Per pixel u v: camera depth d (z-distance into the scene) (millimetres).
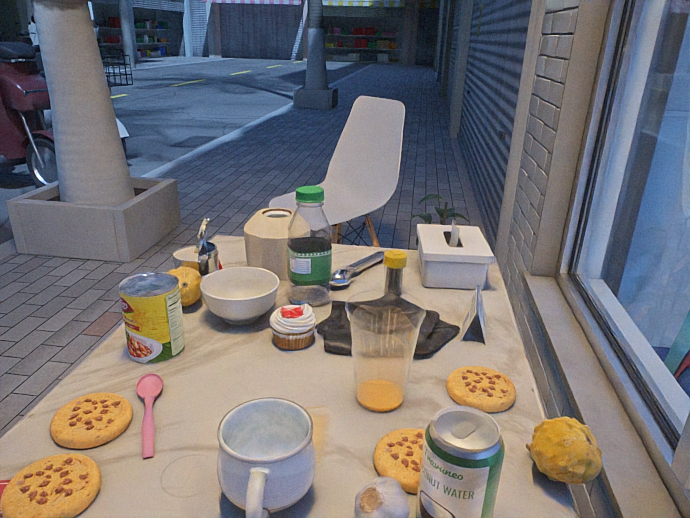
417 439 581
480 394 658
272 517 499
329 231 874
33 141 3852
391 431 613
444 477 435
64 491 503
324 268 860
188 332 801
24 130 3915
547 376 1434
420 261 1025
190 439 592
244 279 883
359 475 550
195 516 498
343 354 757
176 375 700
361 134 2511
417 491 526
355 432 609
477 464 424
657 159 1791
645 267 1936
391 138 2379
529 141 1914
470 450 424
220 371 711
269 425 543
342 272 986
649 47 1437
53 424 586
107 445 580
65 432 575
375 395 662
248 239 957
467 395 654
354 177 2574
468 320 805
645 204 1852
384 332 776
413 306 871
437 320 812
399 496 472
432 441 443
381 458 553
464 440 437
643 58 1449
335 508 511
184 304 853
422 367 733
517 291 1907
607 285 1780
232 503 513
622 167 1563
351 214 2334
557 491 538
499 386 674
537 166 1756
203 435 598
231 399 658
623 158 1554
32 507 484
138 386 664
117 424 589
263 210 989
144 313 691
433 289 961
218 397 661
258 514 431
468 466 424
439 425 453
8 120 3807
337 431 610
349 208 2488
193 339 783
